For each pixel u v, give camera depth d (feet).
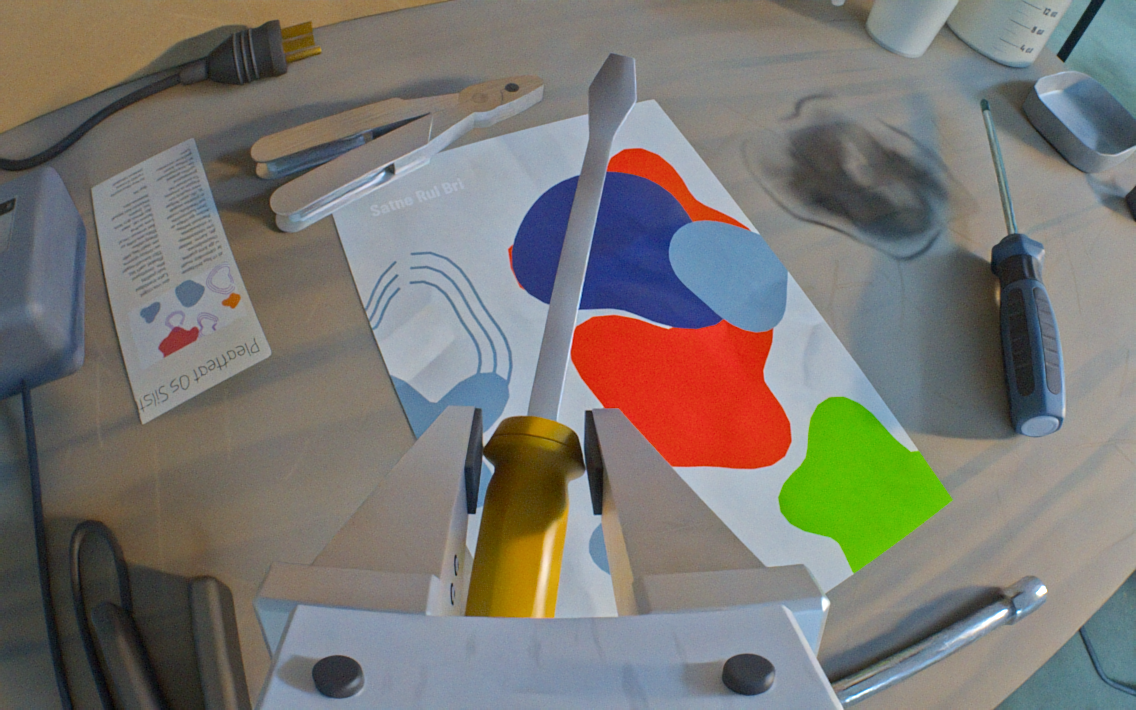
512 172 0.993
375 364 0.780
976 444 0.914
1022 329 0.956
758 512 0.790
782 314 0.961
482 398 0.791
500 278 0.888
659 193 1.035
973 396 0.961
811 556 0.772
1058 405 0.878
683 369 0.876
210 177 0.863
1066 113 1.523
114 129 0.863
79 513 0.560
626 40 1.239
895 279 1.052
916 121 1.313
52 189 0.623
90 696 0.451
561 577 0.696
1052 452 0.937
